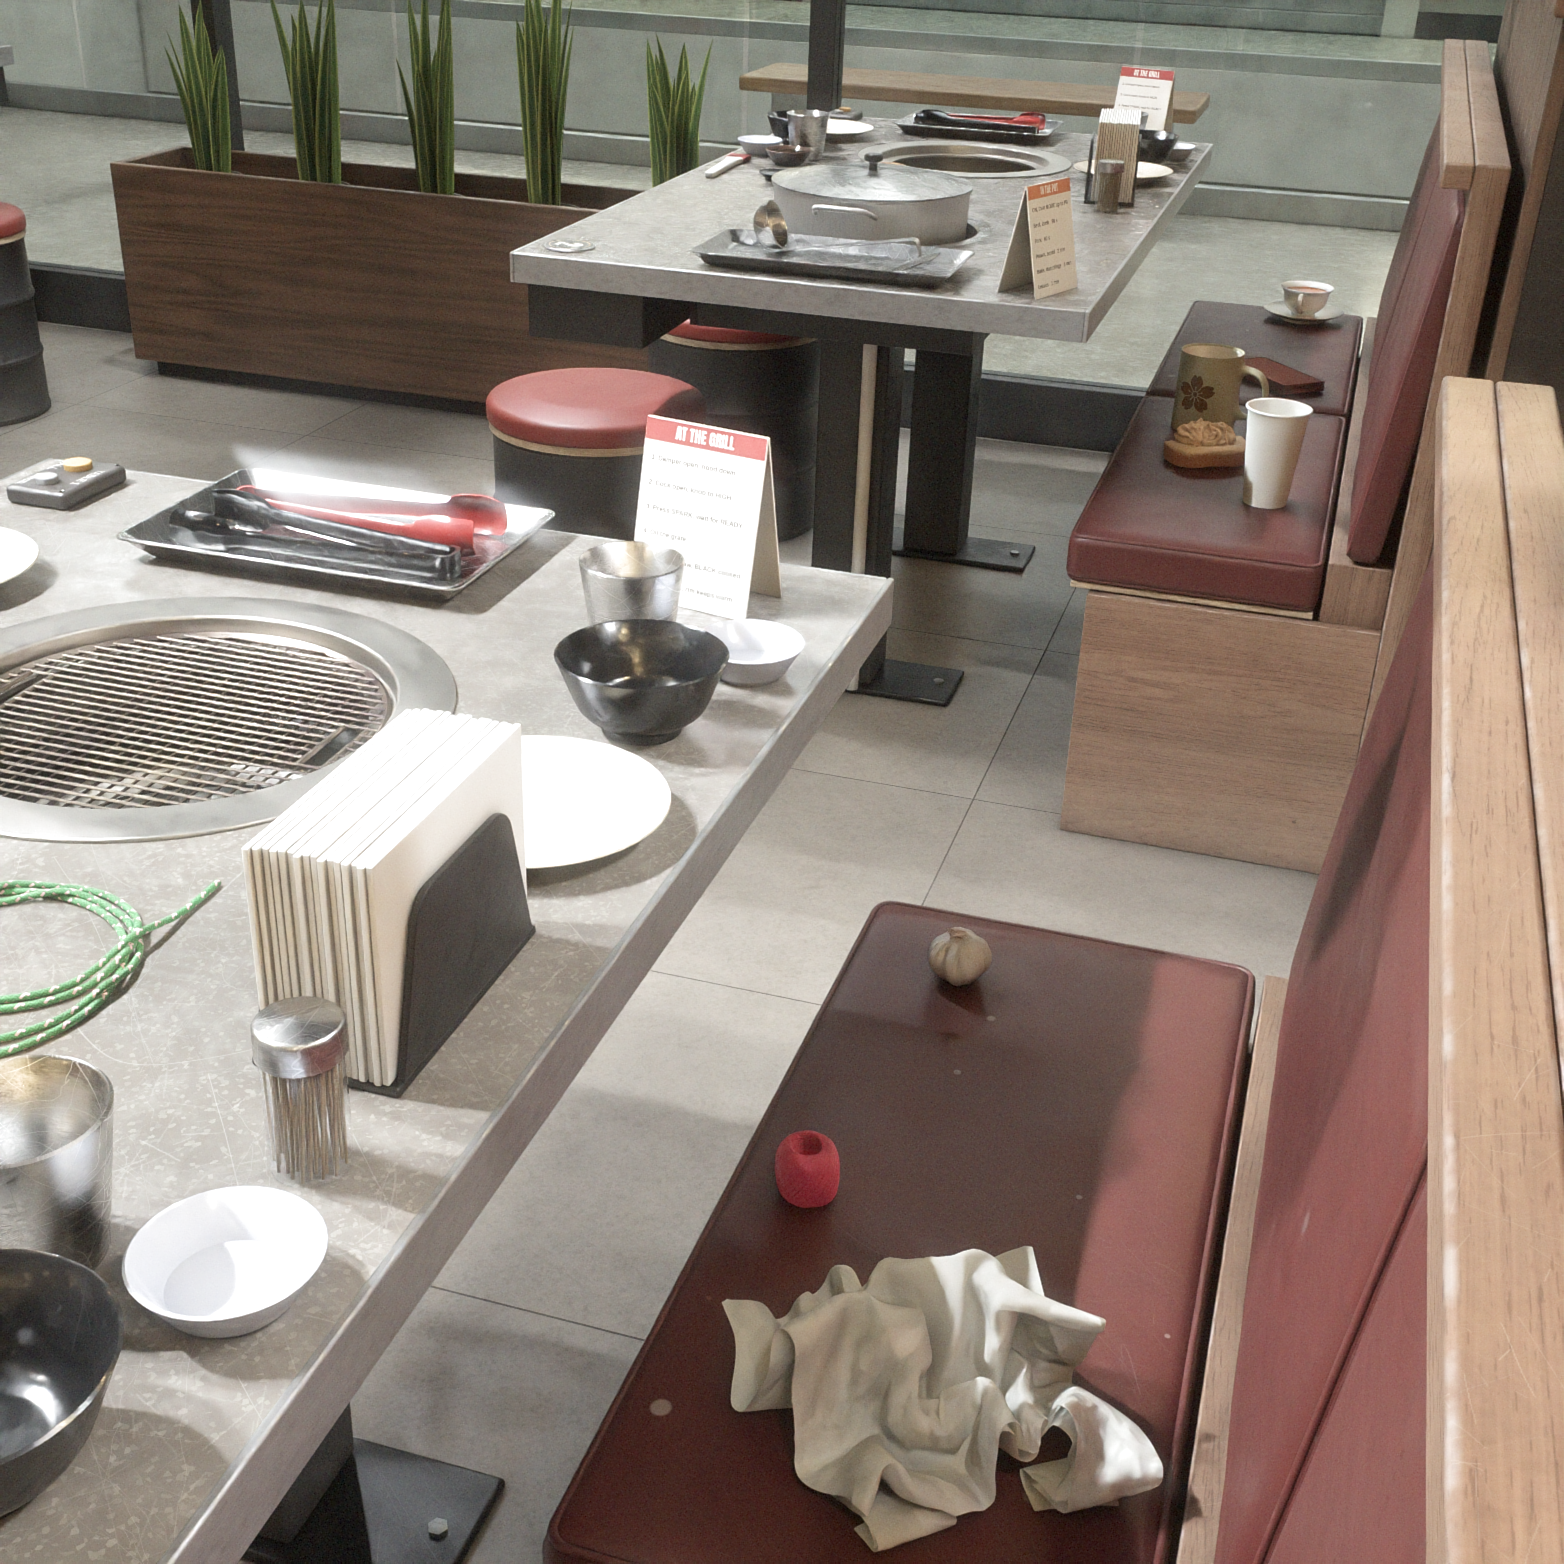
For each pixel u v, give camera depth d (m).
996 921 1.630
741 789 1.194
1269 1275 1.044
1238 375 2.894
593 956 1.013
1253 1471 0.922
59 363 4.709
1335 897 1.303
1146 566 2.507
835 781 2.827
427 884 0.889
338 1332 0.759
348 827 0.871
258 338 4.496
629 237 2.695
